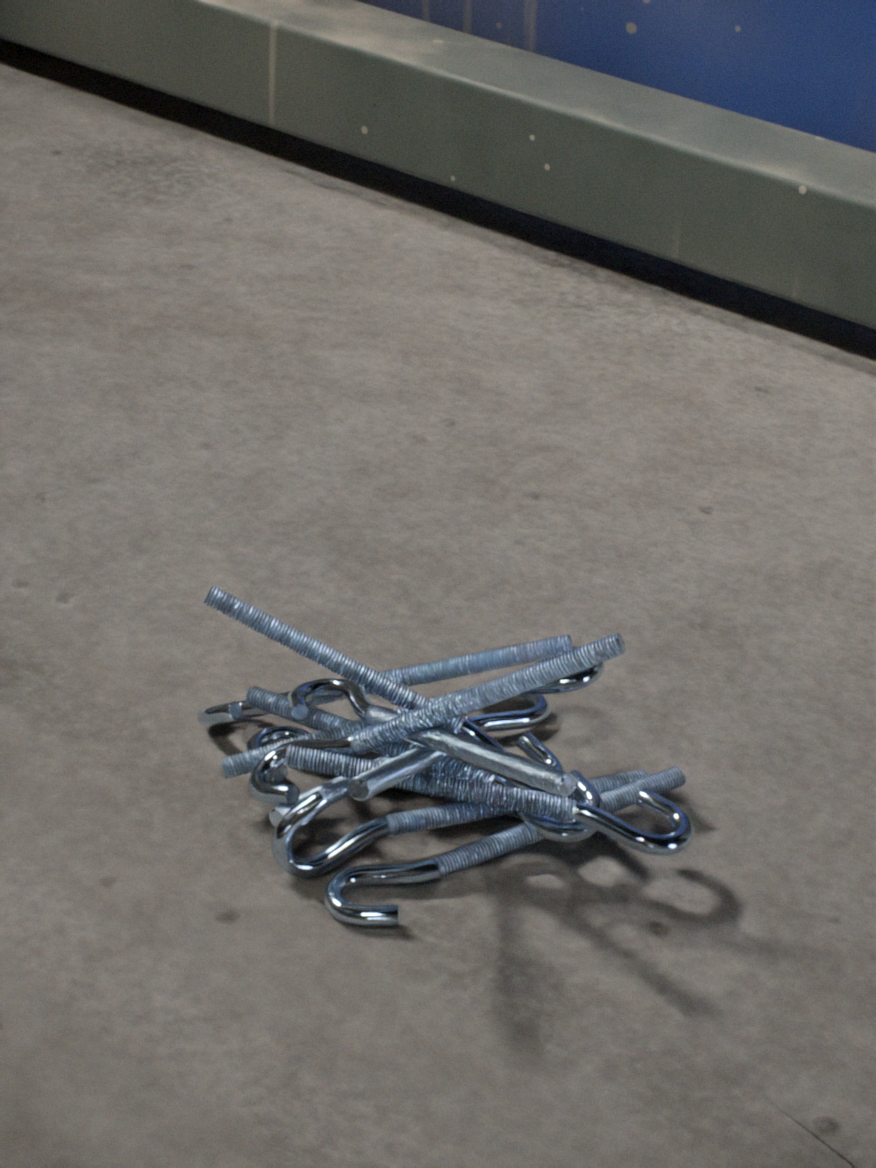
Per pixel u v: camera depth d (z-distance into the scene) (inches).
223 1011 19.26
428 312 30.57
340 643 23.93
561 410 28.46
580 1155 18.11
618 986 19.77
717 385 29.24
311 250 32.01
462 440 27.69
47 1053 18.74
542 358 29.62
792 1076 18.97
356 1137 18.15
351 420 27.96
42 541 25.29
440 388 28.78
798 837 21.62
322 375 28.91
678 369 29.56
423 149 32.35
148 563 25.02
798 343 30.37
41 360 28.85
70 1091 18.40
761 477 27.32
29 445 27.04
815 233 29.22
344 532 25.78
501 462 27.29
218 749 22.29
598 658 20.00
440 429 27.89
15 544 25.20
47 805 21.43
